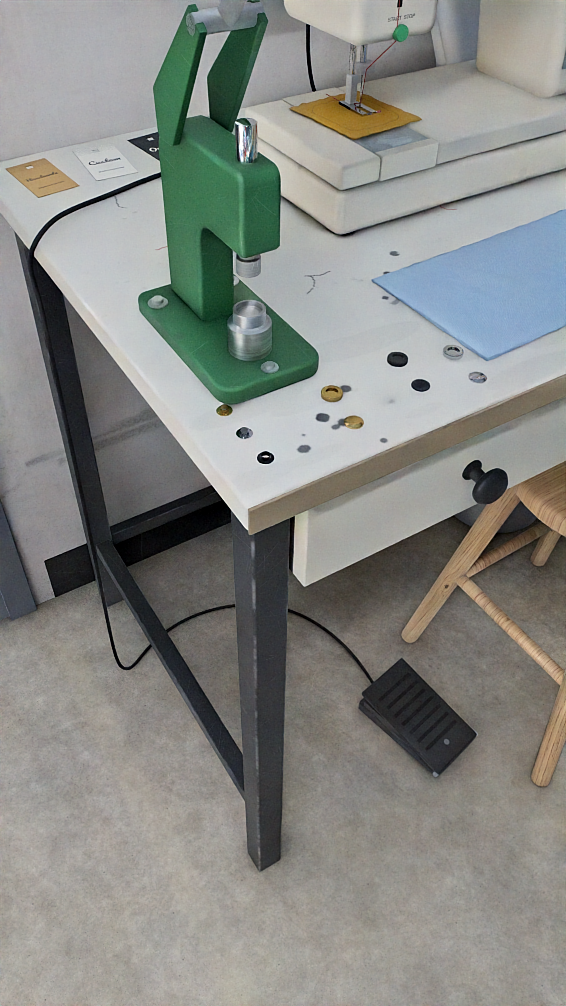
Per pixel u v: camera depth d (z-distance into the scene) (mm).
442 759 1199
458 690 1311
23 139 921
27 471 1228
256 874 1106
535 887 1095
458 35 1012
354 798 1184
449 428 602
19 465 1212
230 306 666
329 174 748
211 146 546
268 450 578
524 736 1254
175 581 1463
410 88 872
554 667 1119
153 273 745
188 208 600
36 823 1152
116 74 930
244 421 600
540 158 861
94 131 958
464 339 667
